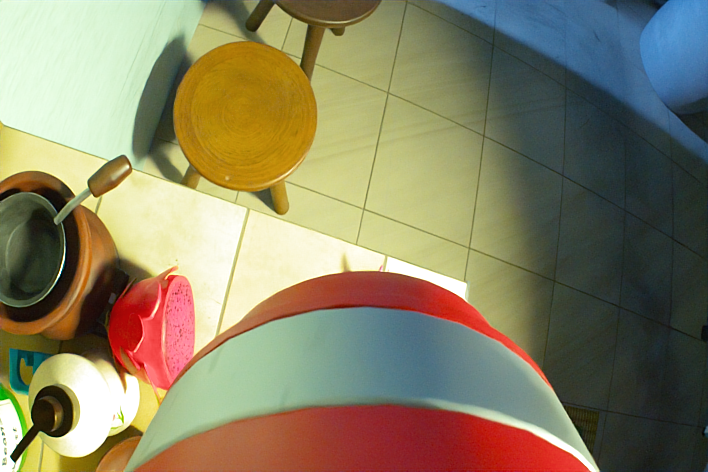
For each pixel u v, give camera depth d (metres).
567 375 1.386
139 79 0.876
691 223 1.712
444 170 1.370
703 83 1.513
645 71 1.780
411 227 1.311
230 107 0.887
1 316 0.278
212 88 0.880
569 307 1.427
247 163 0.875
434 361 0.050
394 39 1.400
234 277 0.452
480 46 1.495
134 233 0.430
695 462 1.533
